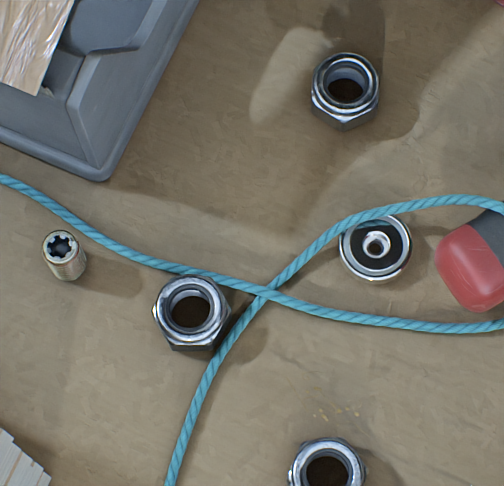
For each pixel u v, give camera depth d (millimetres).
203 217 594
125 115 587
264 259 588
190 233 592
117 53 541
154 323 581
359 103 587
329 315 575
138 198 597
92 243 591
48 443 566
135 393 572
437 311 580
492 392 569
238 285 577
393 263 578
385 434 565
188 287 566
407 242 580
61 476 562
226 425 567
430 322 575
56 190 599
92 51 524
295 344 577
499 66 612
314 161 601
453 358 574
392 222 584
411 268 586
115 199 597
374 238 584
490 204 547
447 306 580
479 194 595
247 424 567
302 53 616
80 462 564
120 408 570
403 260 578
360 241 581
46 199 593
